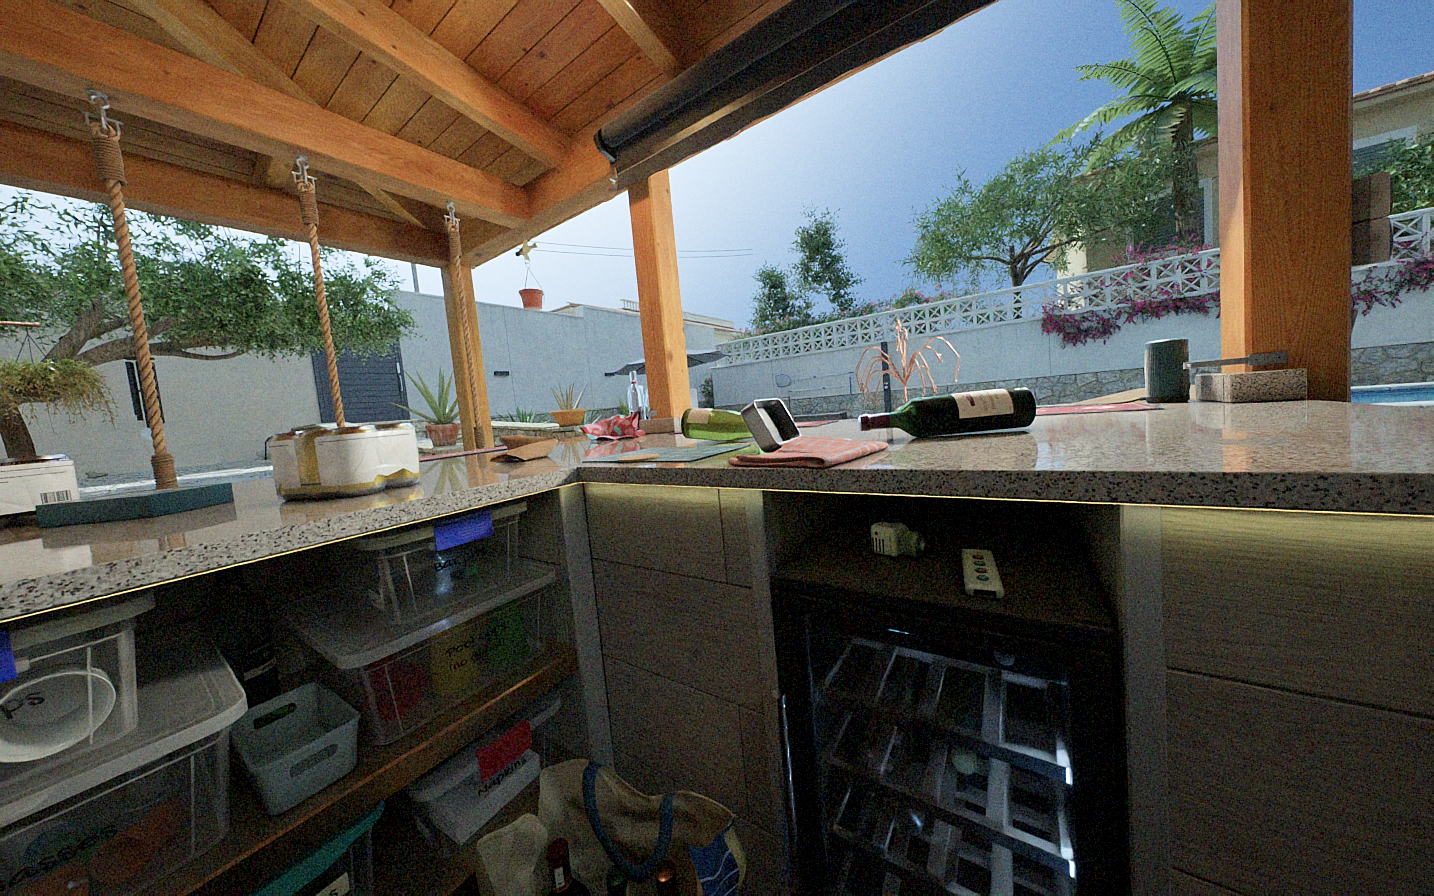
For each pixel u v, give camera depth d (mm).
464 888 686
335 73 1753
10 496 713
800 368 11111
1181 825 428
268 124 1442
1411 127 8250
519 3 1490
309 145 1526
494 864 652
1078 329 7940
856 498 1055
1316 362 867
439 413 4096
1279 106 859
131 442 5515
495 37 1609
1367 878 365
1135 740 440
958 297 9559
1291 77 847
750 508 671
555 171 2086
